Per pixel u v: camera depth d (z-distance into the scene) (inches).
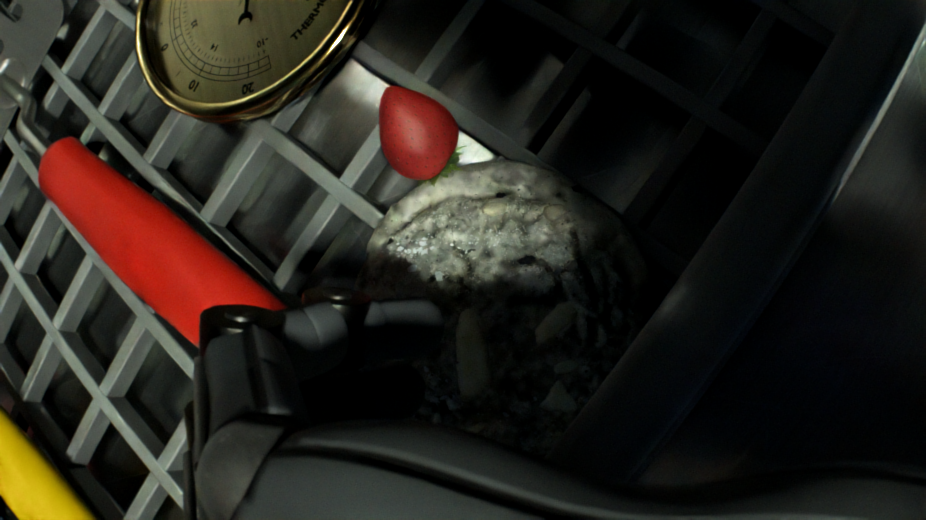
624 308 7.96
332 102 10.78
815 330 8.11
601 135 9.36
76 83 12.26
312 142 10.78
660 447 7.81
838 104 4.73
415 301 5.35
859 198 8.14
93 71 12.82
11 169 12.43
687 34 9.17
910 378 7.59
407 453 2.50
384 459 2.49
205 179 11.37
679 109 8.55
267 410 3.14
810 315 8.16
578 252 8.18
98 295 11.84
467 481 2.35
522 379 7.99
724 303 4.82
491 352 8.10
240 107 9.64
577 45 9.02
